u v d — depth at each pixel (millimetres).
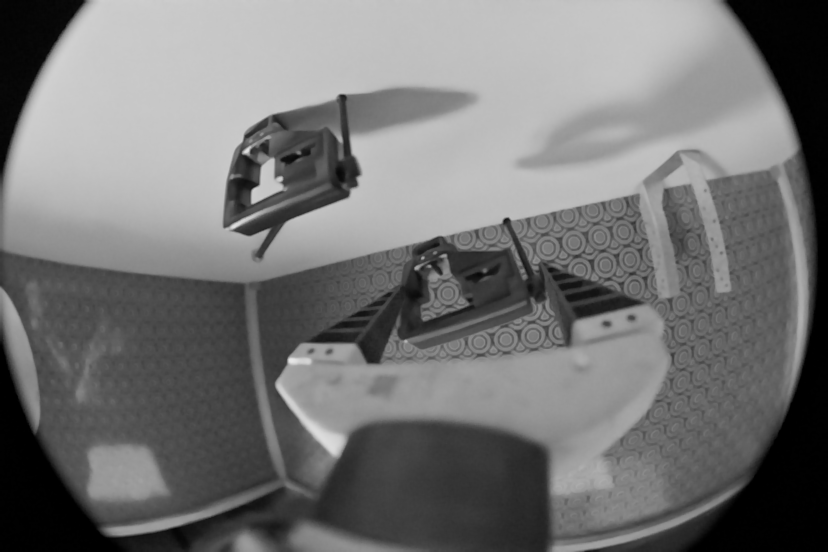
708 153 174
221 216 283
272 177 225
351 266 620
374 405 71
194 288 637
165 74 79
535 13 83
